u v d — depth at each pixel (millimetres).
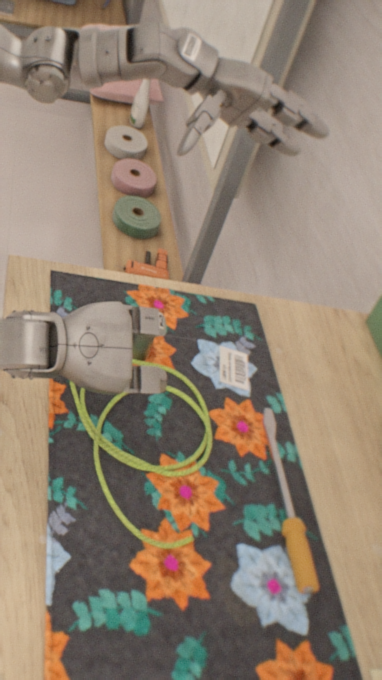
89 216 2484
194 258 1624
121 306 678
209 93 822
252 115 846
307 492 744
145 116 2304
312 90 1346
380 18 1118
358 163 1143
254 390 839
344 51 1230
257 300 965
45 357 633
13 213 2432
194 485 731
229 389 835
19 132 2819
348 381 878
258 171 1584
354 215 1139
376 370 900
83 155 2765
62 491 705
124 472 731
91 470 727
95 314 662
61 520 681
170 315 912
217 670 598
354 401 855
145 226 1887
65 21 3158
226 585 656
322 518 728
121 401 798
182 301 935
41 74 815
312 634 632
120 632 611
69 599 626
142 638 610
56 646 595
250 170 1635
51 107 3002
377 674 616
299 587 648
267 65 1297
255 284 1530
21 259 955
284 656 614
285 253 1393
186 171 2182
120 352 666
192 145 788
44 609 620
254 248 1559
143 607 630
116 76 811
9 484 706
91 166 2717
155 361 850
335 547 705
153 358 853
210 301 944
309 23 1389
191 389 826
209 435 769
